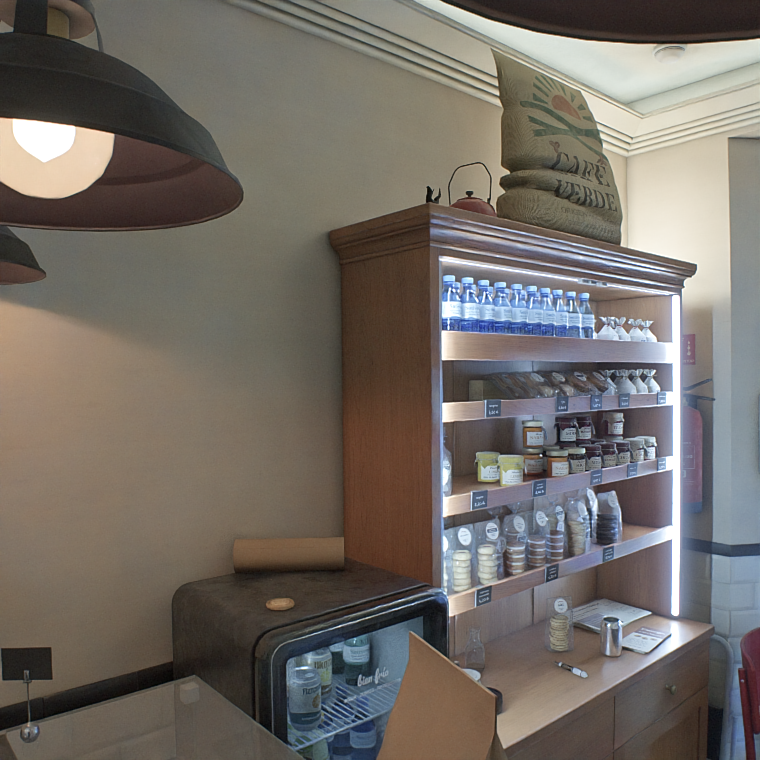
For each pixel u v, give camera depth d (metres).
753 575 2.520
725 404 2.519
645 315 2.469
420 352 1.601
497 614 2.245
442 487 1.603
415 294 1.611
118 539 1.453
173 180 0.741
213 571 1.599
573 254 1.914
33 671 0.982
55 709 1.357
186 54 1.548
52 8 0.592
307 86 1.768
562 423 2.208
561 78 2.237
